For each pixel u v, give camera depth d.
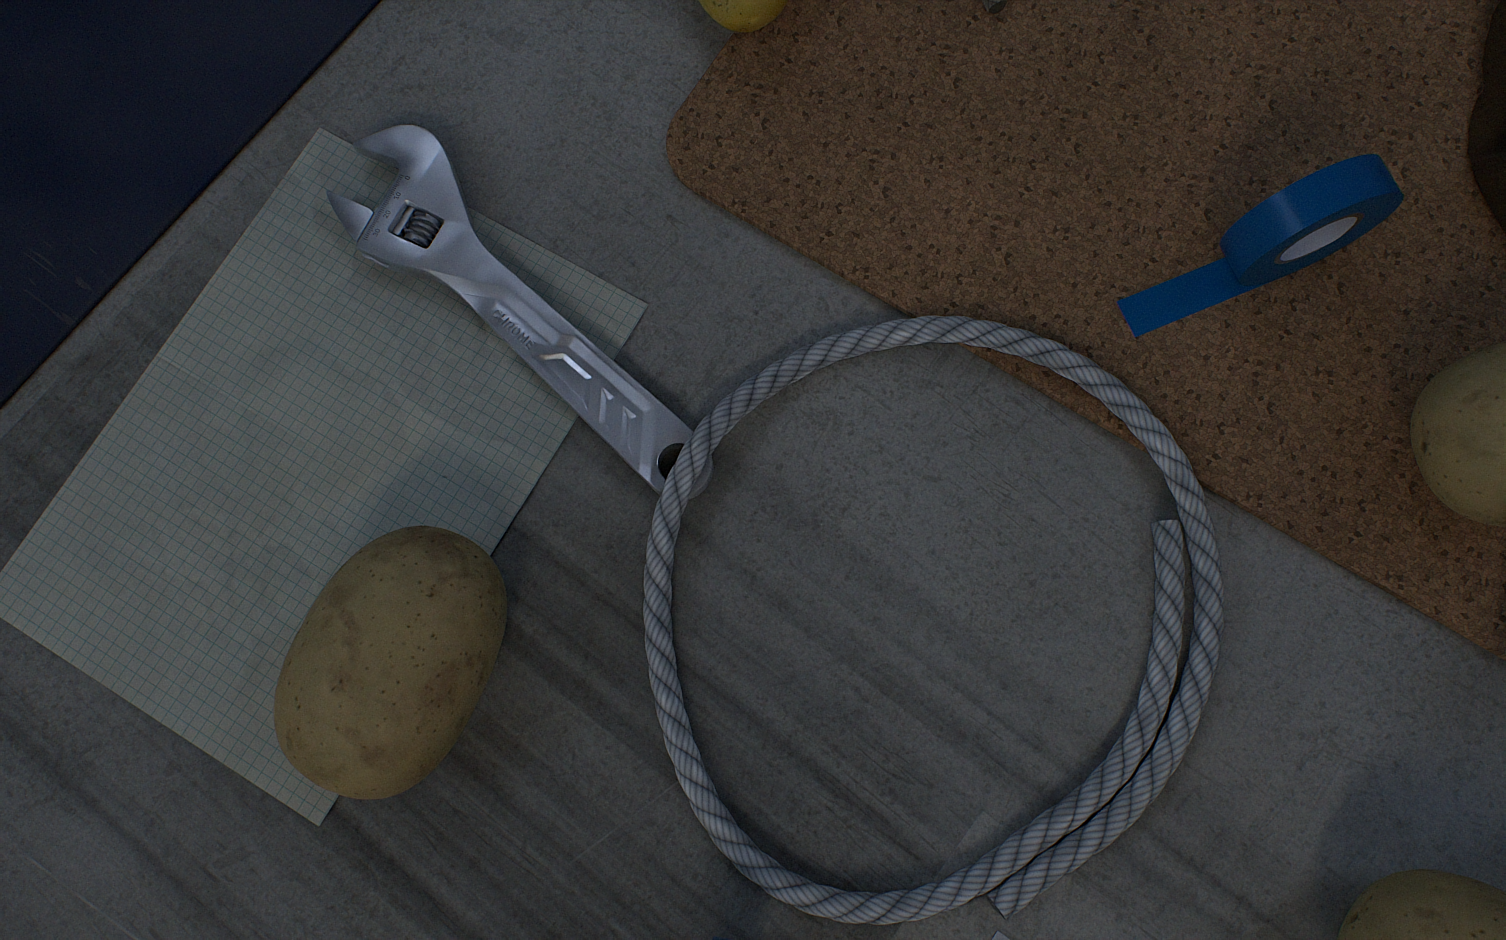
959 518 0.481
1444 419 0.432
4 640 0.488
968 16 0.530
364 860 0.461
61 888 0.464
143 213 0.529
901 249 0.505
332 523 0.492
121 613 0.487
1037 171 0.510
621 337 0.505
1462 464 0.428
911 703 0.465
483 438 0.498
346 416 0.503
